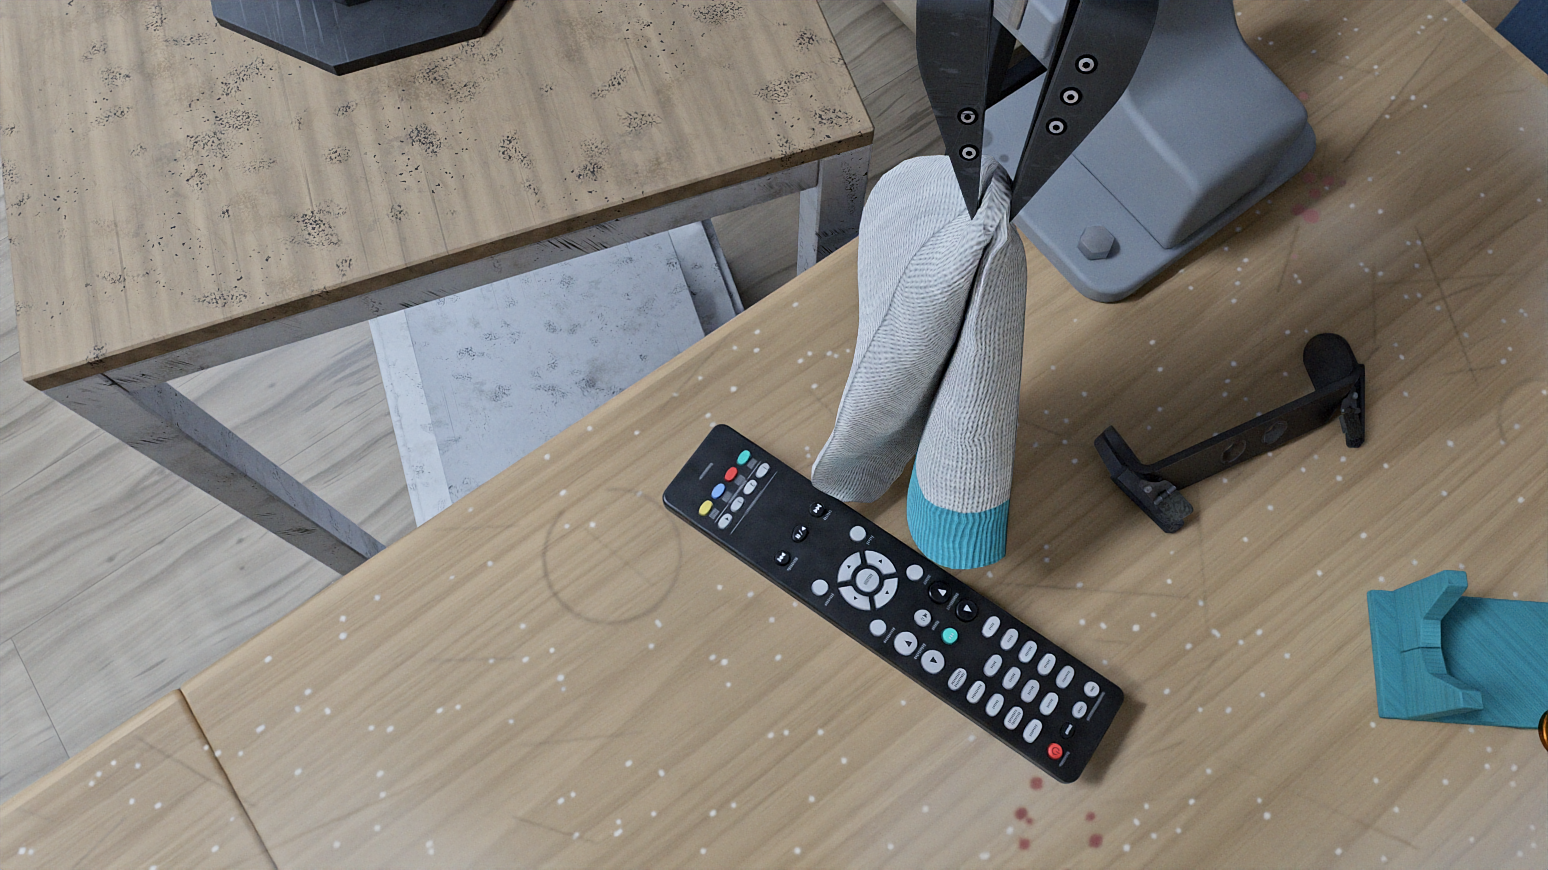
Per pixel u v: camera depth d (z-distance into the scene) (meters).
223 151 0.602
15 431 1.505
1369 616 0.514
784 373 0.559
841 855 0.479
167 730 0.496
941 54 0.294
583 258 1.316
